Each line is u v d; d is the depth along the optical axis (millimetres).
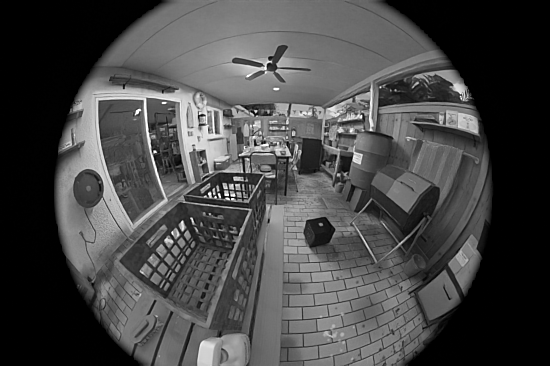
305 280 813
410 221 573
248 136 4645
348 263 907
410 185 593
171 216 349
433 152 524
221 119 3545
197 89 2004
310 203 1909
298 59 1201
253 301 309
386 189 838
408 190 595
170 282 281
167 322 160
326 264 935
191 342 130
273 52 1055
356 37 454
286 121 4186
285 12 335
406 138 907
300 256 1040
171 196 1977
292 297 687
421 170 711
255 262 451
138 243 196
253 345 169
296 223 1481
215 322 107
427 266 478
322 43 740
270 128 4342
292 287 764
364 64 887
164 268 346
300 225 1446
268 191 2275
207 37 560
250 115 6984
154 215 1397
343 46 685
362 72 1109
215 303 129
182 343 114
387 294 519
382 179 911
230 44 793
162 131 3080
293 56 1133
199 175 2554
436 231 507
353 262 906
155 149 4296
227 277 182
